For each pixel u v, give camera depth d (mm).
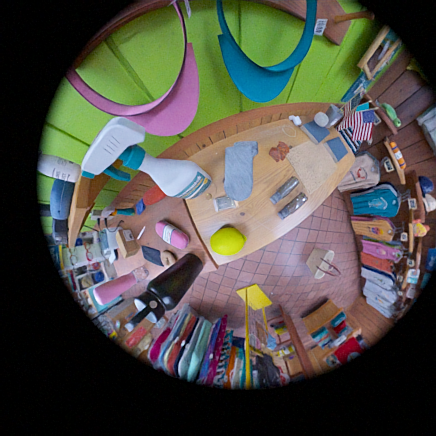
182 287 106
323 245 935
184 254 244
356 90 189
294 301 645
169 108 101
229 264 908
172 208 292
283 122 355
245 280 832
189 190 196
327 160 305
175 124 137
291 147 318
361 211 685
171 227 245
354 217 852
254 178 285
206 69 97
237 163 274
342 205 1094
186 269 162
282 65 96
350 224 985
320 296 603
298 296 676
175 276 119
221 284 799
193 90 104
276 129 341
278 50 86
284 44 71
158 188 268
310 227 1034
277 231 242
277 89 151
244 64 88
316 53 80
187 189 186
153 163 95
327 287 653
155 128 115
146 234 249
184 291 103
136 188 236
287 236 1014
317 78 170
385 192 337
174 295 75
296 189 276
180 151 262
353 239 889
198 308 581
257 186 279
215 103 183
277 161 295
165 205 294
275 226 247
